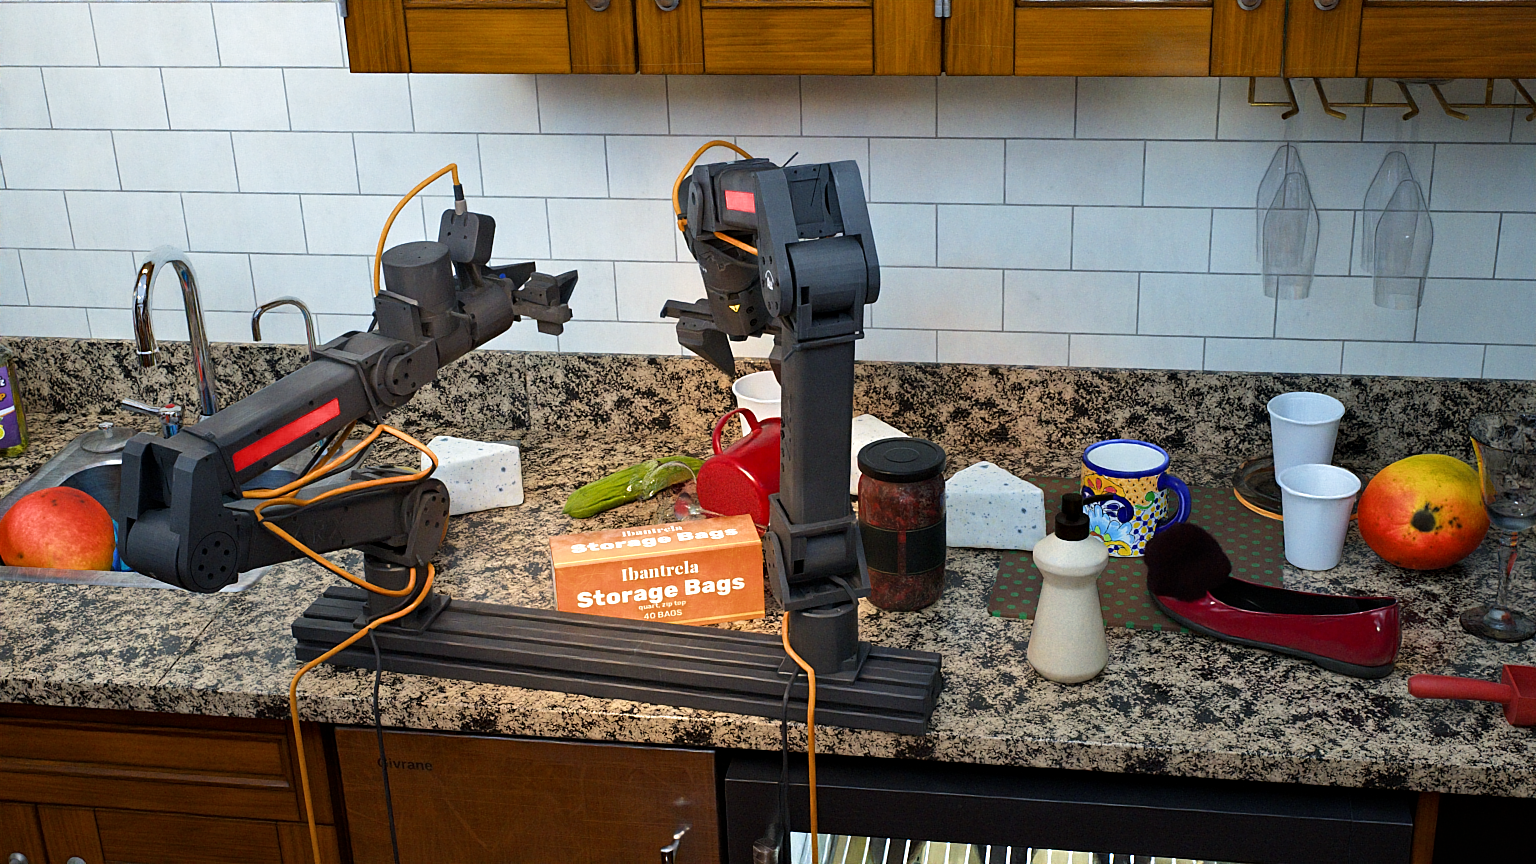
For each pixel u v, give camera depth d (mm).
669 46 1790
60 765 1922
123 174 2302
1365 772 1639
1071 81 2072
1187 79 2051
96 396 2418
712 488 2030
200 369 2266
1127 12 1709
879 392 2241
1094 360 2194
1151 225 2120
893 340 2225
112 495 2306
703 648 1763
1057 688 1755
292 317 2342
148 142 2280
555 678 1772
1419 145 2038
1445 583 1910
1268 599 1839
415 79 2193
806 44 1768
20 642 1900
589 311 2273
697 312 1923
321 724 1848
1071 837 1699
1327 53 1695
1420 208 2064
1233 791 1691
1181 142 2078
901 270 2189
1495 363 2119
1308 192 2077
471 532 2089
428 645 1797
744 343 2257
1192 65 1718
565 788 1825
